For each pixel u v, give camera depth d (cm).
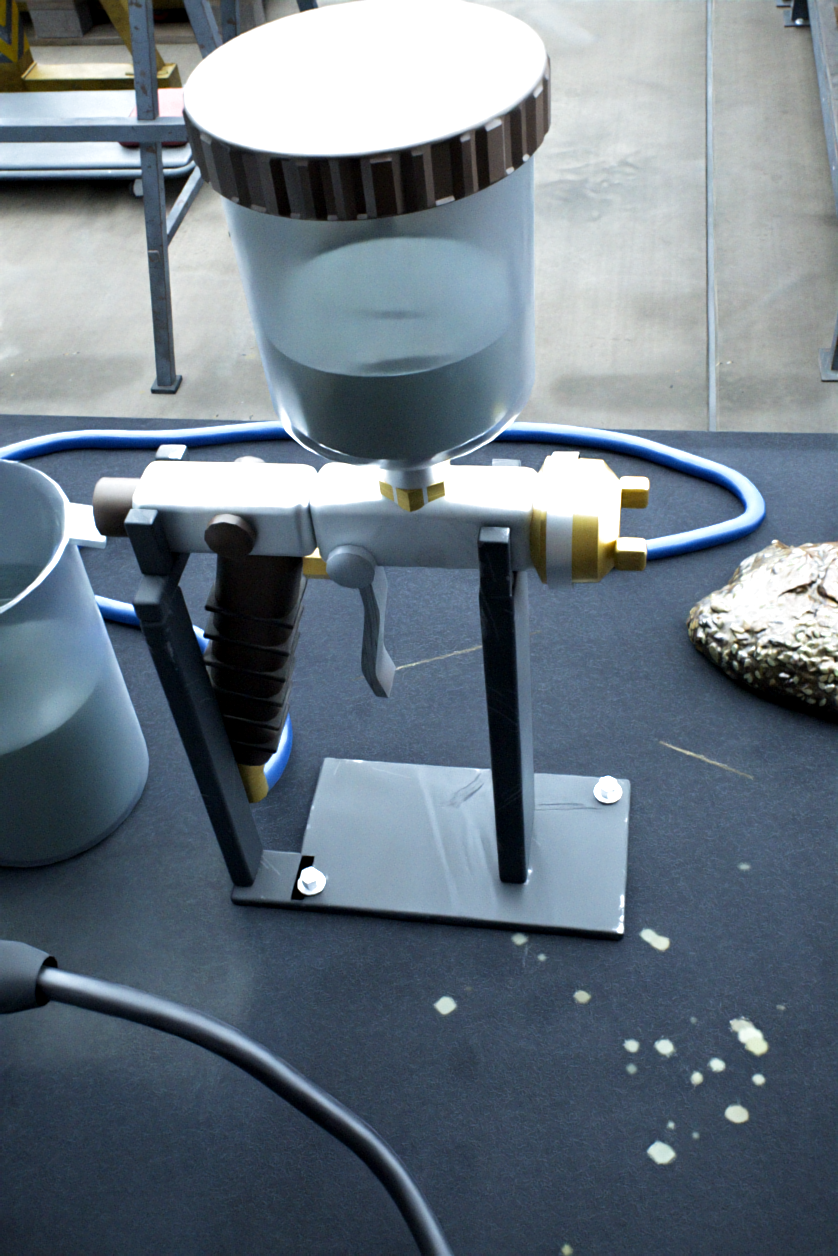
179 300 263.1
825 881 52.4
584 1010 49.4
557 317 245.6
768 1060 47.4
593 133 299.0
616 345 237.1
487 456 74.3
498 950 51.5
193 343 251.1
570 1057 48.1
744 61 318.2
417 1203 42.2
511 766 46.9
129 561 70.6
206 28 192.6
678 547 66.2
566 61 328.8
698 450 72.8
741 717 58.8
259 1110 47.8
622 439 72.6
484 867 53.7
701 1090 46.8
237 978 51.7
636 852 54.2
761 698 59.5
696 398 223.3
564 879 52.9
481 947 51.7
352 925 53.0
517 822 49.5
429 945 52.0
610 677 61.3
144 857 56.4
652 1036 48.4
